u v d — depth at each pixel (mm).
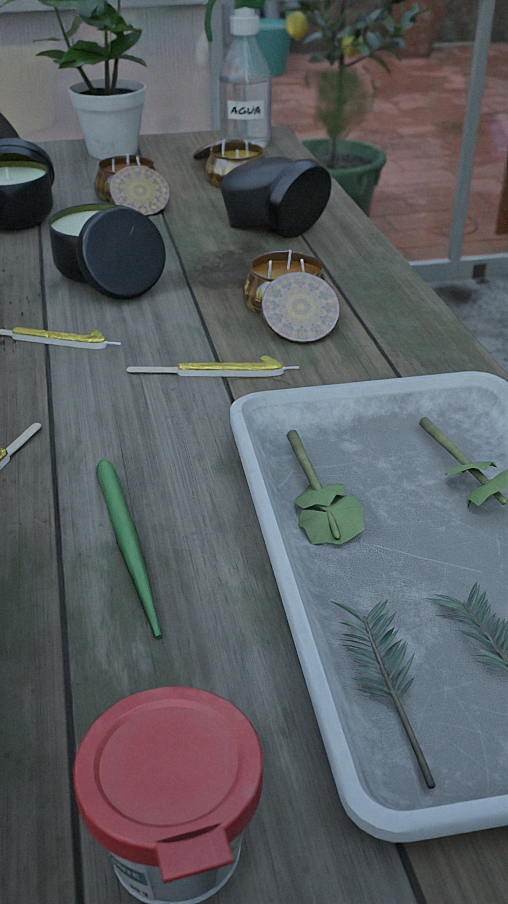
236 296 769
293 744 396
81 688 422
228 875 344
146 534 513
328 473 557
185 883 324
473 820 340
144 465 568
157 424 606
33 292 777
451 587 474
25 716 409
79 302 760
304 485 547
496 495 513
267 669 431
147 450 581
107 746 332
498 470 559
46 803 373
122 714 341
